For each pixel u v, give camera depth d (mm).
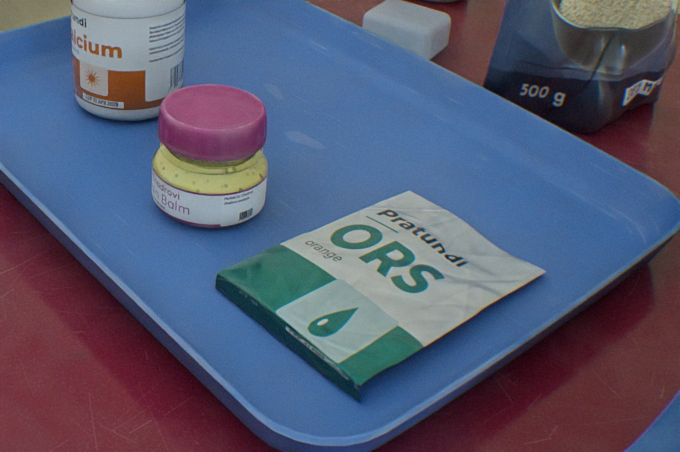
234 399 255
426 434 265
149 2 396
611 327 303
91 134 420
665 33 407
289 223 359
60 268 339
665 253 340
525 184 382
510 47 407
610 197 362
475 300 305
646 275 328
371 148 408
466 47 514
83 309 319
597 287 288
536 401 274
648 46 408
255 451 263
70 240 321
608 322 305
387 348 283
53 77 470
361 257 325
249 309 309
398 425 242
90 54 412
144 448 264
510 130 404
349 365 278
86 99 425
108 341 305
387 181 385
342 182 384
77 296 325
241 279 314
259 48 501
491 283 315
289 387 282
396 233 340
